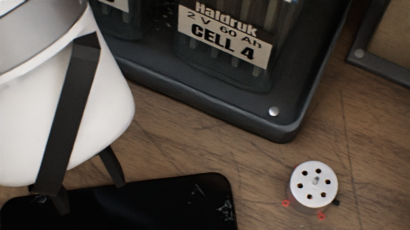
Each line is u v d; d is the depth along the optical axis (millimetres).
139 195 591
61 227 582
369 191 610
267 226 598
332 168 614
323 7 648
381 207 606
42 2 361
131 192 592
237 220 598
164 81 598
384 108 630
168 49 632
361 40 637
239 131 619
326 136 621
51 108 383
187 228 585
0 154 391
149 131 616
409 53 611
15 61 359
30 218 583
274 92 625
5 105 379
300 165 591
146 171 606
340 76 636
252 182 607
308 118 625
